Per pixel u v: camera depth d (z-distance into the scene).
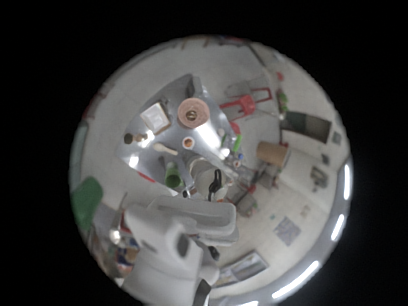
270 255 1.076
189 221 0.106
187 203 0.155
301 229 0.897
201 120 0.320
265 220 1.833
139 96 0.340
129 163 0.254
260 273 0.750
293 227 1.120
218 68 0.442
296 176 1.713
